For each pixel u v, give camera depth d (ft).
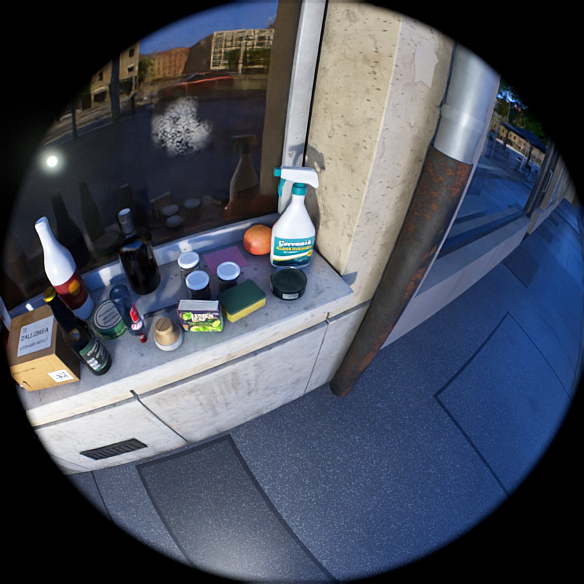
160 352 1.643
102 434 2.019
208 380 2.329
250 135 4.941
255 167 5.233
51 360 1.095
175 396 2.227
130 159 3.826
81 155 3.088
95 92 2.408
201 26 3.206
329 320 2.845
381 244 2.374
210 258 2.316
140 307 1.868
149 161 5.248
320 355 3.333
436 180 1.650
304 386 3.936
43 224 1.078
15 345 1.004
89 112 2.618
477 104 1.108
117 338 1.647
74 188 3.404
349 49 1.244
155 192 5.930
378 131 1.447
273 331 1.989
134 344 1.644
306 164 2.242
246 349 2.380
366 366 3.521
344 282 2.290
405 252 2.175
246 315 1.949
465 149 1.388
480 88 1.008
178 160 5.693
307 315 2.092
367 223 2.045
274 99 3.738
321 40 1.392
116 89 2.644
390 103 1.295
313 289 2.196
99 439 2.054
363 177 1.736
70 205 3.552
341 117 1.654
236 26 3.585
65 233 3.813
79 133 2.765
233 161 6.205
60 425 1.529
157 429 2.548
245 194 6.172
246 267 2.289
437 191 1.689
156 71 3.633
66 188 3.275
